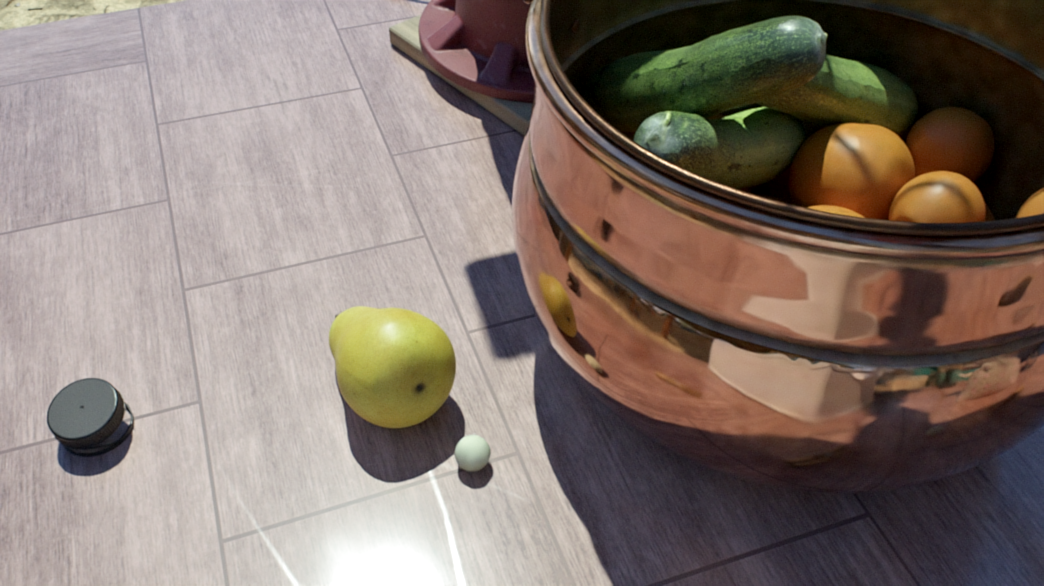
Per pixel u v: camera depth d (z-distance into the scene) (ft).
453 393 1.903
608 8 1.903
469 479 1.761
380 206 2.311
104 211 2.292
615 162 1.316
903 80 2.114
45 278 2.131
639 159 1.299
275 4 2.990
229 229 2.249
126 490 1.746
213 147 2.472
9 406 1.880
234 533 1.684
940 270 1.228
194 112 2.580
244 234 2.237
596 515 1.709
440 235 2.238
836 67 1.876
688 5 2.016
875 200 1.831
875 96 1.951
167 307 2.070
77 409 1.781
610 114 1.897
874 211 1.845
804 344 1.339
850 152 1.833
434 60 2.620
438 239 2.228
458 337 2.010
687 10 2.039
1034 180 1.954
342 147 2.477
